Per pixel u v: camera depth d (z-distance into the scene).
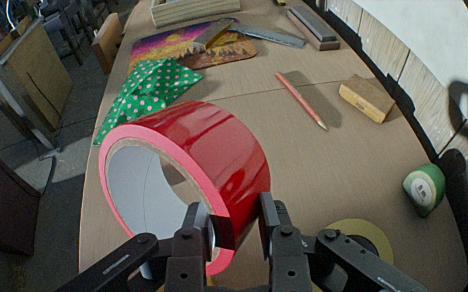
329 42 0.530
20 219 1.066
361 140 0.388
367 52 0.541
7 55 1.031
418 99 0.391
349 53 0.539
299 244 0.088
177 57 0.569
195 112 0.139
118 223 0.340
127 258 0.080
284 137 0.406
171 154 0.111
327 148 0.386
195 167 0.108
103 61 0.788
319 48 0.540
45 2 1.536
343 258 0.077
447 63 0.265
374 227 0.275
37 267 1.040
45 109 1.576
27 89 1.329
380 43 0.472
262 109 0.447
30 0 2.861
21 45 1.203
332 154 0.378
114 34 0.871
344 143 0.388
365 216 0.311
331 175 0.357
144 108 0.465
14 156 1.623
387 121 0.406
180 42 0.613
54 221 1.239
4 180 0.992
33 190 1.283
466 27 0.190
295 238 0.092
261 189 0.142
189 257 0.077
